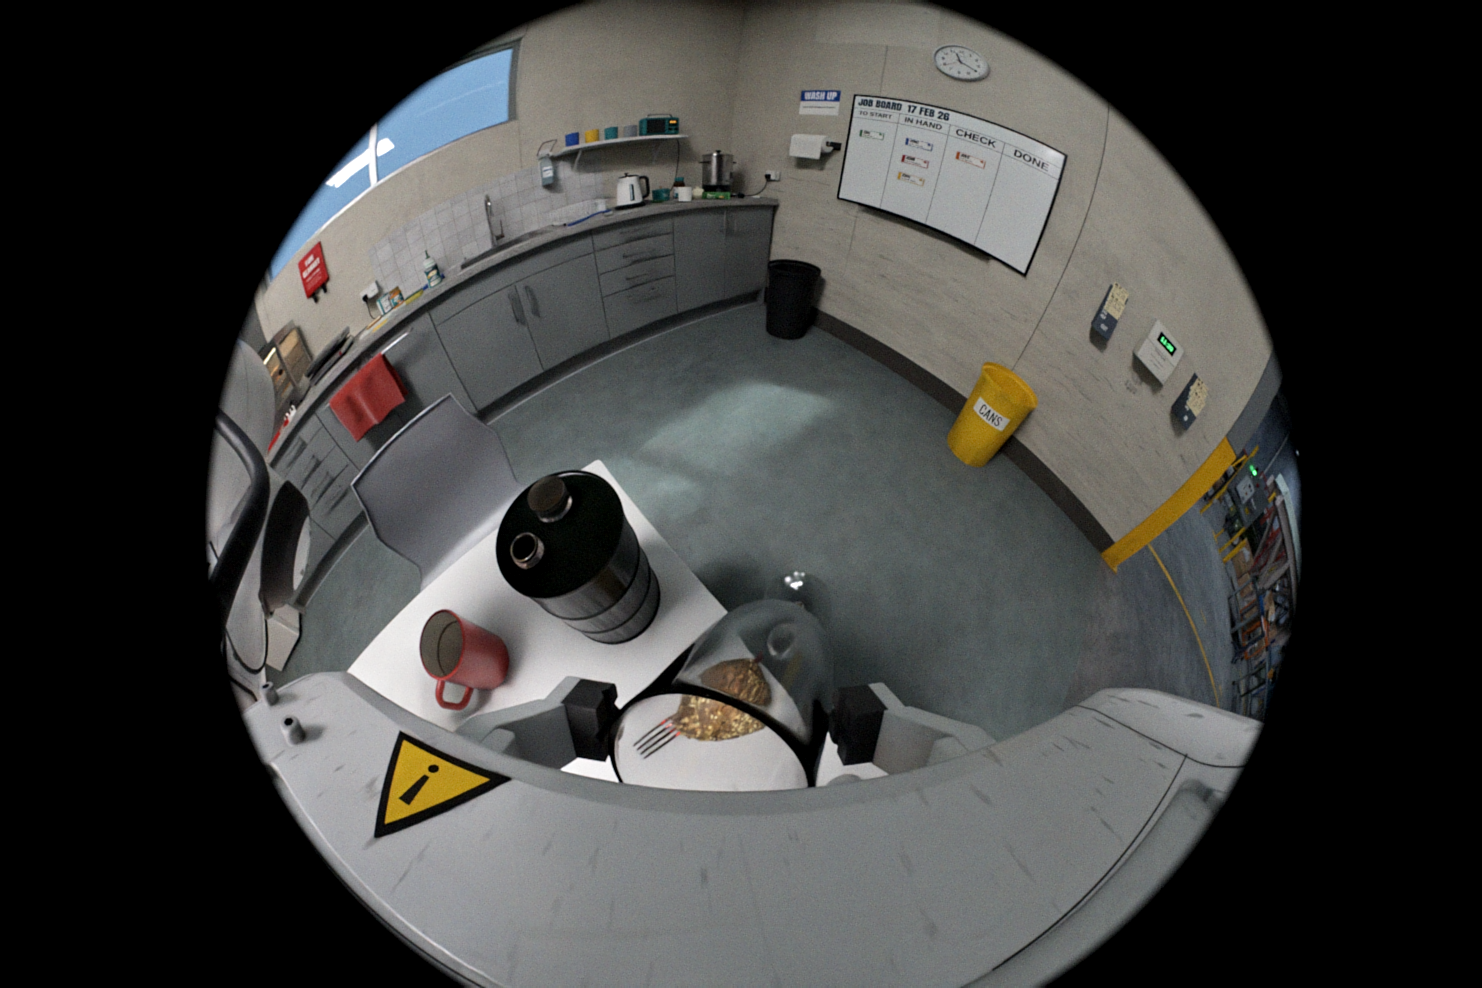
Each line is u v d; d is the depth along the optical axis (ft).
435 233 2.427
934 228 3.668
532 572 0.742
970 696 3.231
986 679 3.337
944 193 3.141
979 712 3.115
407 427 1.475
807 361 6.396
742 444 5.008
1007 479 5.189
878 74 1.649
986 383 4.154
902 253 4.608
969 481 5.038
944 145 2.371
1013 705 3.126
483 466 2.153
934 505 4.691
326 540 2.622
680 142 4.098
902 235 4.333
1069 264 2.457
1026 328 3.802
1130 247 1.308
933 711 3.154
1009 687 3.261
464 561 1.275
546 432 4.957
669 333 6.741
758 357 6.336
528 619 1.186
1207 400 1.321
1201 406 1.400
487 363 4.123
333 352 1.693
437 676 0.732
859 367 6.477
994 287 3.791
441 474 1.882
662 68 1.980
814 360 6.443
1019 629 3.691
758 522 4.319
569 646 1.155
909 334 5.703
